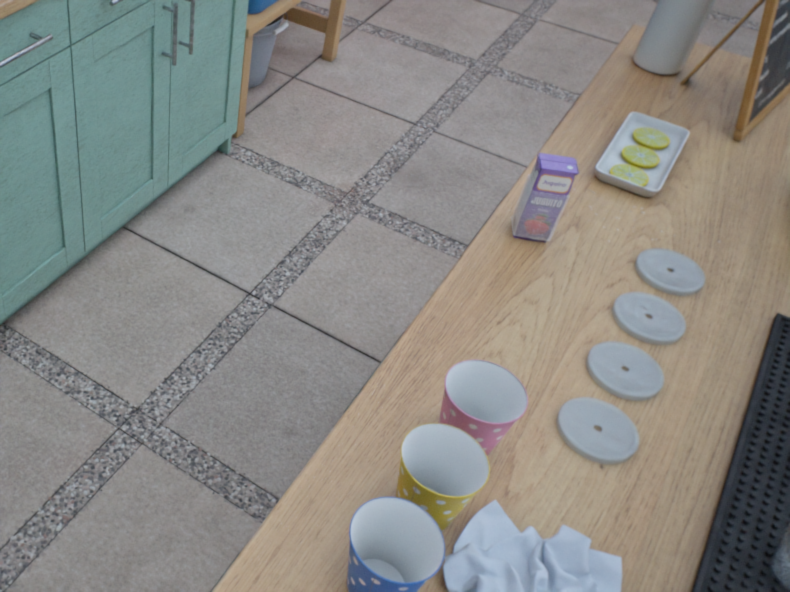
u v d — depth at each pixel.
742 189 1.223
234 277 2.354
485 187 2.682
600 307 1.040
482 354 0.979
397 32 3.426
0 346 2.148
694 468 0.871
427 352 0.979
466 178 2.714
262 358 2.140
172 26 2.141
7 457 1.907
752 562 0.786
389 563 0.782
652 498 0.844
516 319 1.021
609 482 0.857
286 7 2.681
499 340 0.996
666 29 1.408
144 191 2.396
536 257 1.105
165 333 2.194
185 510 1.819
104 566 1.722
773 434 0.900
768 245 1.133
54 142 1.960
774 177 1.246
